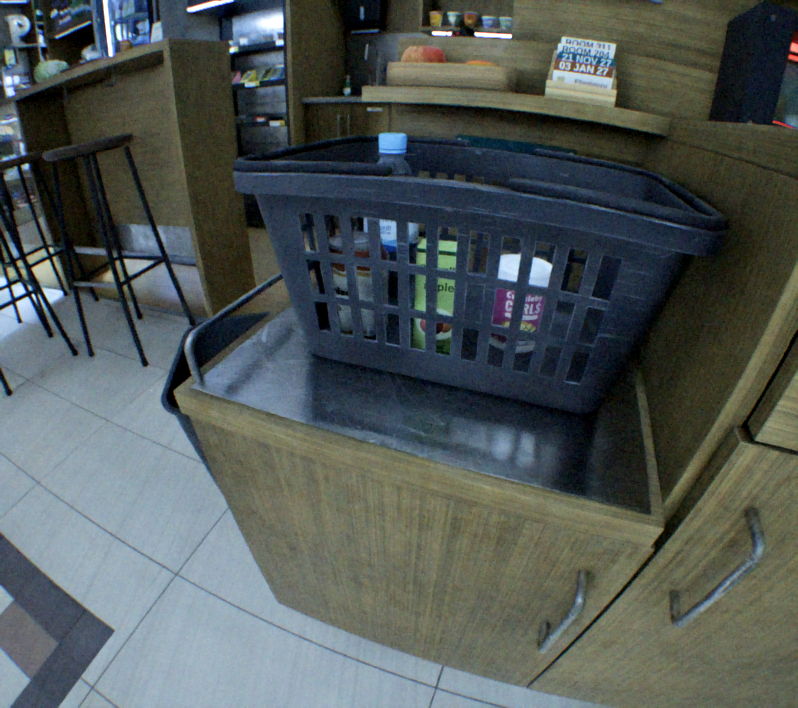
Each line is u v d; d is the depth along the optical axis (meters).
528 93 0.617
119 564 0.810
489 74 0.526
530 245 0.285
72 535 0.847
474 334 0.487
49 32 2.292
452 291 0.395
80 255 2.027
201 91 1.261
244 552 0.885
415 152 0.502
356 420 0.365
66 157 0.995
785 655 0.343
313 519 0.443
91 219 2.007
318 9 2.101
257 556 0.580
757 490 0.239
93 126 1.627
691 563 0.299
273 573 0.601
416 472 0.330
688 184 0.374
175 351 1.537
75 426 1.159
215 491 1.017
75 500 0.932
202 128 1.335
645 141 0.598
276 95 2.797
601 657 0.446
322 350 0.431
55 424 1.156
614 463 0.334
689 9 0.462
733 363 0.235
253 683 0.653
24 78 3.076
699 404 0.277
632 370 0.450
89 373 1.393
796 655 0.337
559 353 0.463
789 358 0.197
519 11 0.554
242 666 0.676
